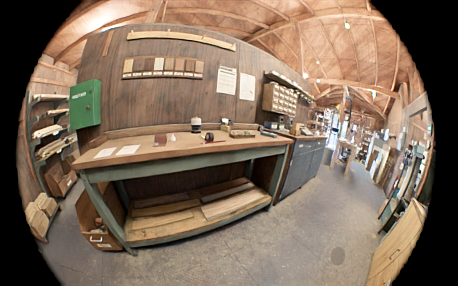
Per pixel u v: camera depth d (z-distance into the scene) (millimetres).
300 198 1512
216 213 929
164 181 1099
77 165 268
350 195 1398
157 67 708
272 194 1209
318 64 2308
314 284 380
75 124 395
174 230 745
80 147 533
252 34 2305
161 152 501
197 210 985
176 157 563
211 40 809
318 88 3784
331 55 1691
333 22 665
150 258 616
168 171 563
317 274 459
